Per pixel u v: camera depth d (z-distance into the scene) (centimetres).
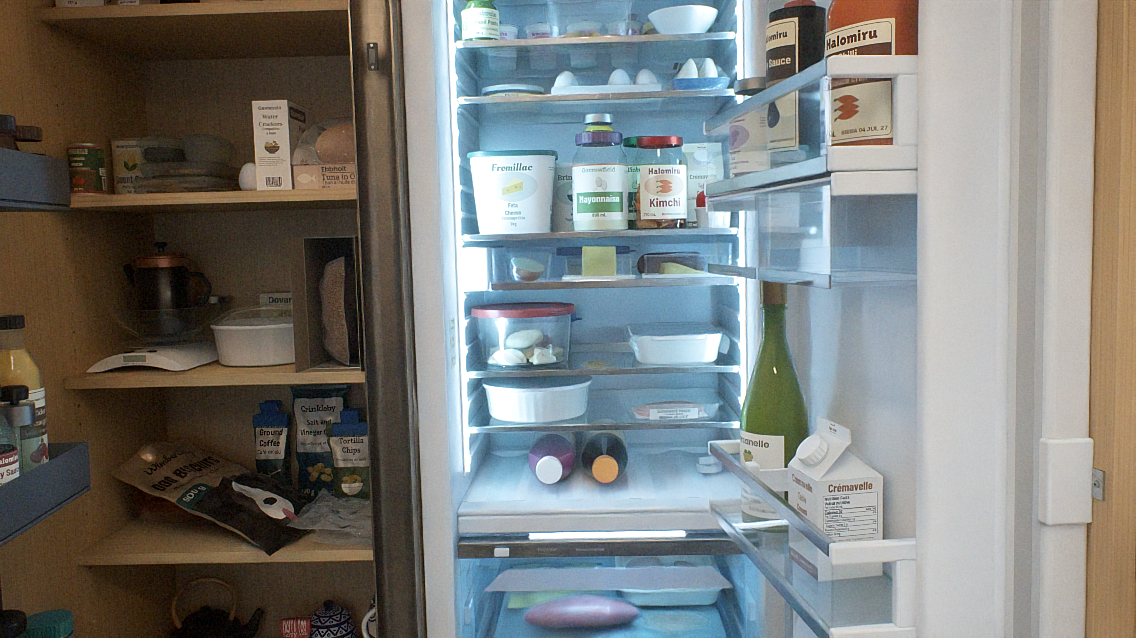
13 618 109.8
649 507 135.6
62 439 148.4
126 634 166.8
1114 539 64.3
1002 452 70.5
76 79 155.0
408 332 128.5
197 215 180.3
